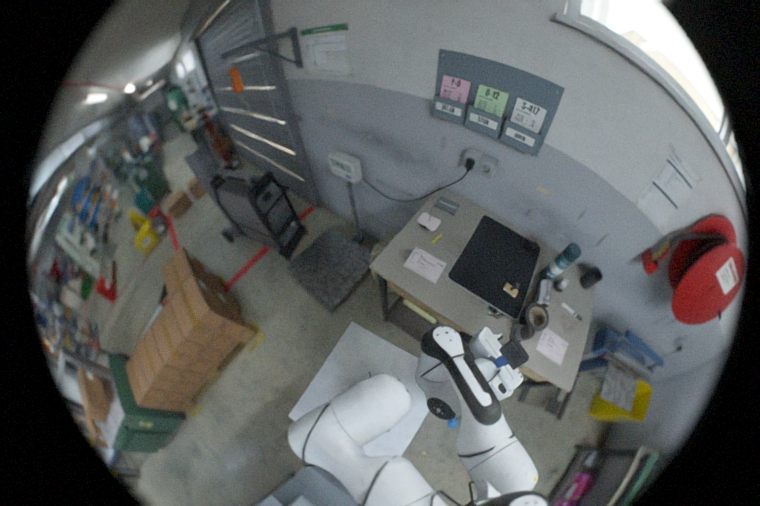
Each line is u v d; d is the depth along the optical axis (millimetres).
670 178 275
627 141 371
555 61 395
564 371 559
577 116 469
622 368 576
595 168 528
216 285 1528
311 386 605
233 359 1389
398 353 676
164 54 1754
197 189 2541
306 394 587
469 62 588
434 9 487
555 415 939
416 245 916
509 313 721
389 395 303
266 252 2026
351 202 1643
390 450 479
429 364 418
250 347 1477
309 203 2387
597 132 447
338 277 1772
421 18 541
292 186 2449
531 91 526
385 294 1122
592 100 392
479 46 522
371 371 641
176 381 867
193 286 1112
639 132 314
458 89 687
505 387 401
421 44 634
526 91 539
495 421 257
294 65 1086
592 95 381
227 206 1564
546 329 669
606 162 480
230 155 3088
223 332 1197
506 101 610
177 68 3095
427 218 977
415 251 897
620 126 364
